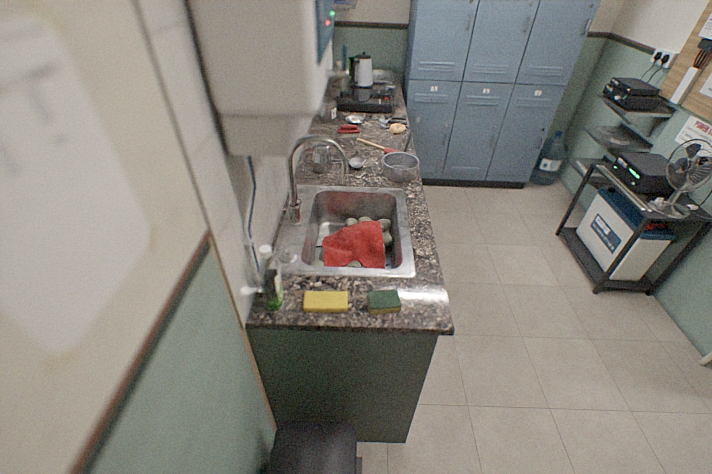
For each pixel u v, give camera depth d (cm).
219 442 82.3
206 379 73.7
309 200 143.4
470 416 163.7
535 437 157.6
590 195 291.2
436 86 260.0
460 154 296.0
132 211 47.7
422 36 238.7
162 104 54.0
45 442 35.6
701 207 196.2
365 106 217.8
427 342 101.6
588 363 187.1
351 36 279.3
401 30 276.0
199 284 68.8
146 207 51.0
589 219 247.7
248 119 71.9
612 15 267.1
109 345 44.3
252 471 111.0
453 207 295.9
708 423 165.0
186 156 61.1
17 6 31.1
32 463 34.2
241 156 88.1
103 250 42.5
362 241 142.0
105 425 44.0
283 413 135.6
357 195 151.1
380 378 116.1
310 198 144.6
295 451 107.9
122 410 47.2
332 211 156.2
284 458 106.8
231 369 88.5
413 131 283.3
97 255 41.6
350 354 106.6
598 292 226.8
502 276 235.0
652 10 235.0
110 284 43.9
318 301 101.7
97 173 41.1
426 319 99.7
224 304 82.2
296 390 122.8
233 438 92.0
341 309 100.3
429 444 153.8
